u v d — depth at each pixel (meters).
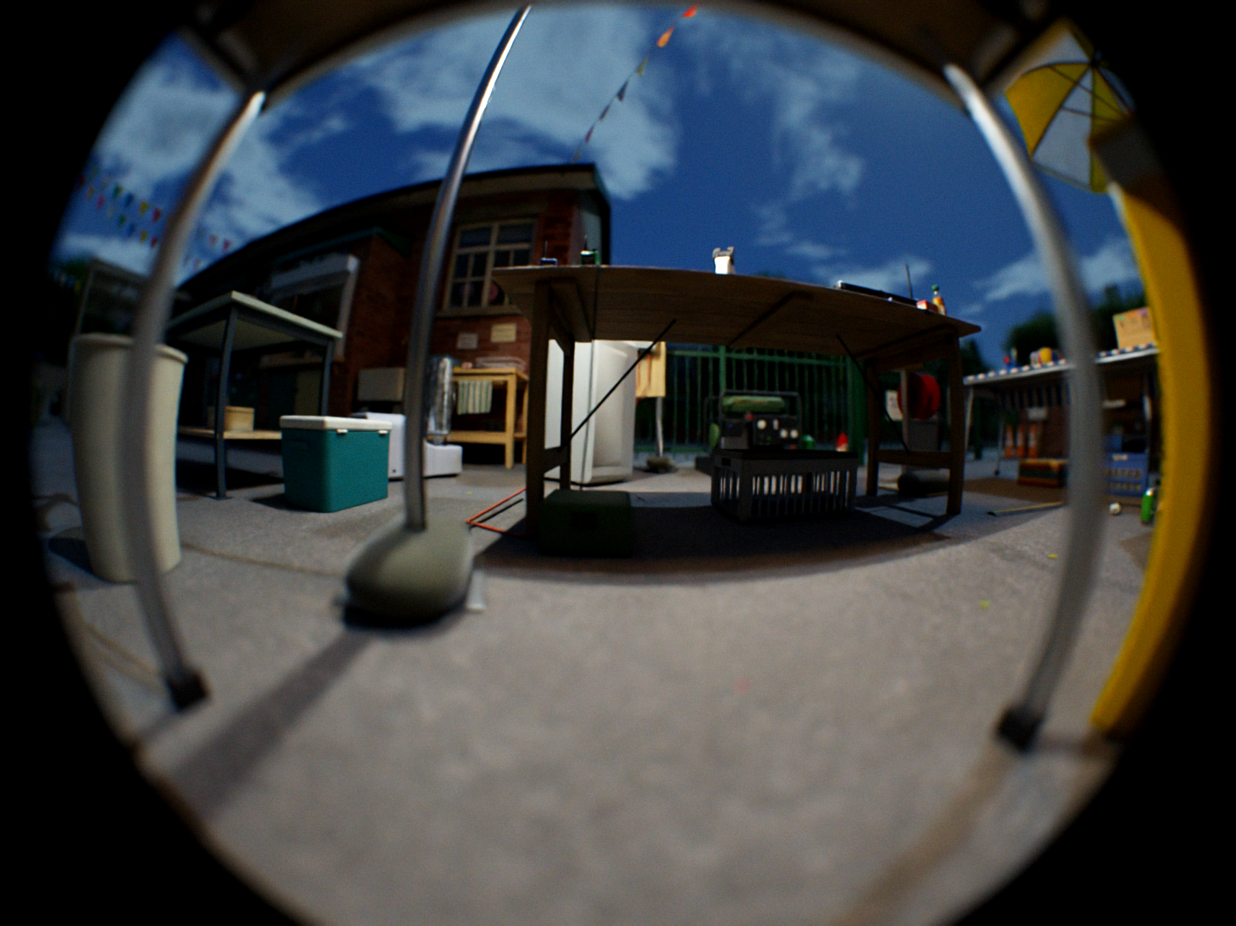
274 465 1.589
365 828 0.084
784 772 0.183
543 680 0.333
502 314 3.194
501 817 0.139
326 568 0.504
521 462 3.114
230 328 0.723
